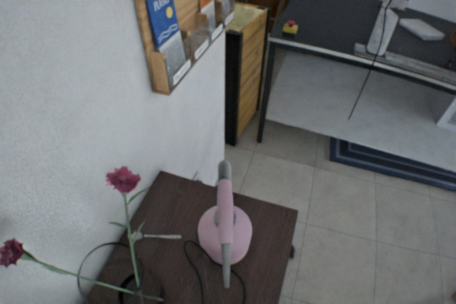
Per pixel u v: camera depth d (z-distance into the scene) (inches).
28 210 13.14
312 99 75.48
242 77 59.12
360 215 59.75
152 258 23.06
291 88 78.89
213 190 28.40
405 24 60.06
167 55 22.46
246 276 22.20
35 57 11.49
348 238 55.80
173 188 28.44
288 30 49.64
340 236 56.20
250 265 22.90
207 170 52.04
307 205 61.82
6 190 11.48
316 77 83.68
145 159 26.22
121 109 20.19
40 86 12.31
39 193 13.79
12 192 11.88
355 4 70.44
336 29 55.54
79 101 15.49
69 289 17.87
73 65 14.18
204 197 27.77
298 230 57.40
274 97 75.56
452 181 65.94
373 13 66.13
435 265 50.03
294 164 70.37
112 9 15.86
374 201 62.35
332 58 49.46
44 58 12.05
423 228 56.63
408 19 61.50
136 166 24.76
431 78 43.53
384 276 49.38
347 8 66.99
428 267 49.88
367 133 66.36
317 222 58.71
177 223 25.63
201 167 47.29
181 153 35.81
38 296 14.60
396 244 54.24
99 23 15.16
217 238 20.01
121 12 16.81
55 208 15.33
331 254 53.36
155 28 19.88
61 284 16.87
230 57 52.17
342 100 75.72
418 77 44.51
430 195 63.16
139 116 23.11
